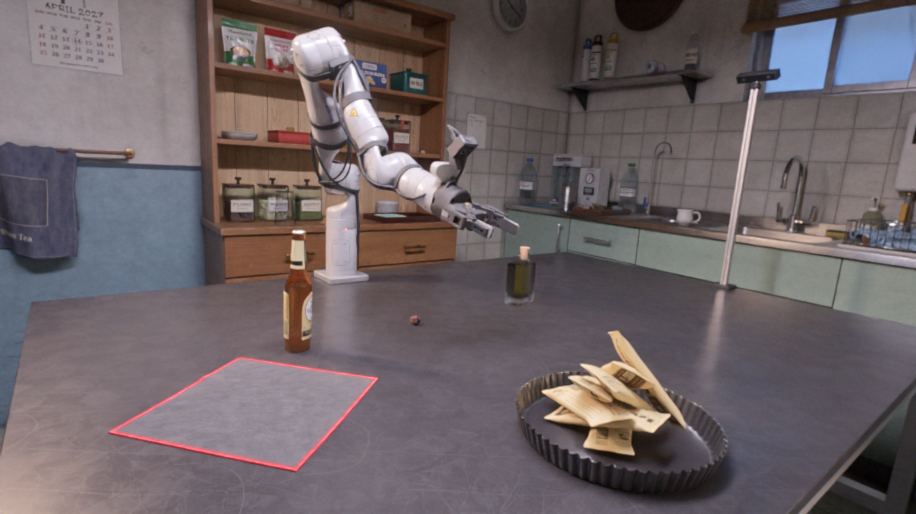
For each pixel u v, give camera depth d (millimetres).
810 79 2434
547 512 527
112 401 706
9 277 1826
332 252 1457
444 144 2883
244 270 1956
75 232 1850
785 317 1359
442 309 1249
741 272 2131
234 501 517
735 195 1640
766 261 2049
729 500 564
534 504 539
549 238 2994
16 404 683
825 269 1888
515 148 3227
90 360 836
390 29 2334
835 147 2272
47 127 1814
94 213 1945
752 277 2097
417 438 655
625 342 698
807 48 2435
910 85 2111
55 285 1913
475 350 982
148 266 2091
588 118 3349
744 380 909
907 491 1344
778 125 2450
